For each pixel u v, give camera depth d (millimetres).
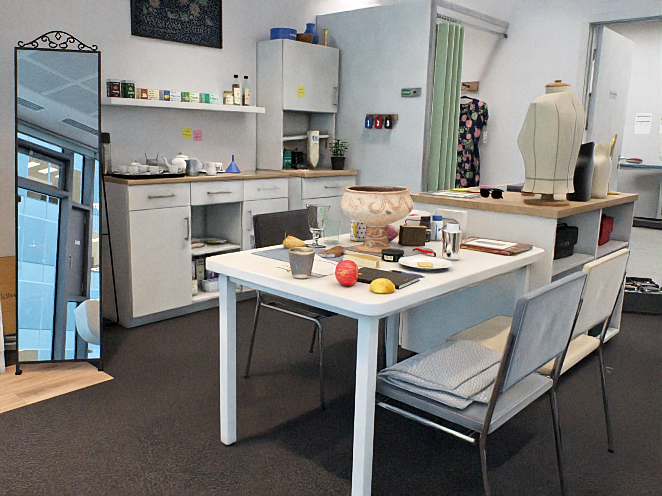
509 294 2691
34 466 2088
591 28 4503
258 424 2429
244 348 3272
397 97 4393
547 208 2547
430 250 2260
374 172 4625
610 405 2690
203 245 3964
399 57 4338
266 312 3931
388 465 2154
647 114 8385
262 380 2858
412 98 4305
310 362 3098
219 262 2059
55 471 2061
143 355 3132
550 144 2543
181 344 3307
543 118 2519
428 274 1964
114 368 2953
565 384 2907
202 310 3938
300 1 4690
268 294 2734
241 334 3495
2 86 3189
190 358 3108
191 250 3836
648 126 8395
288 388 2777
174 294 3685
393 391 1745
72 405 2551
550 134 2531
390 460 2187
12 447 2206
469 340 2026
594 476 2119
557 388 2858
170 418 2459
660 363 3215
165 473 2067
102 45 3561
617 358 3272
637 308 4104
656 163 8384
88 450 2200
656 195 8434
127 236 3418
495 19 4742
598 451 2290
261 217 2756
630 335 3665
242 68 4363
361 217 2219
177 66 3960
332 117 4761
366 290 1742
